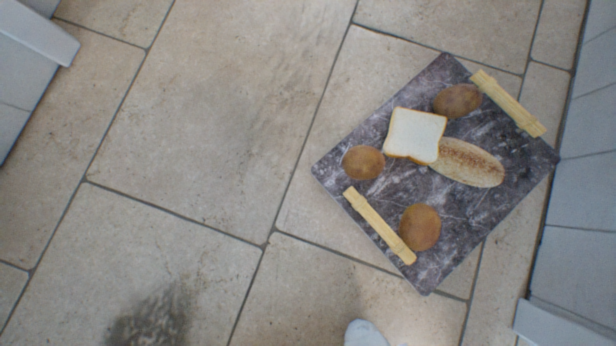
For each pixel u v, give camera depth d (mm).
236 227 459
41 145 485
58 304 437
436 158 428
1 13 395
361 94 502
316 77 508
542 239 447
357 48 519
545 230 448
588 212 390
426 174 458
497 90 440
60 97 501
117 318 434
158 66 512
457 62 495
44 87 495
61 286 442
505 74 509
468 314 436
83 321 433
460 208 447
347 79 507
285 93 503
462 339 429
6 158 480
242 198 468
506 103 439
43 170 477
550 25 528
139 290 441
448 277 445
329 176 457
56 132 489
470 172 434
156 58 515
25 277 445
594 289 349
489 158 441
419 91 485
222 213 463
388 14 532
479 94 414
